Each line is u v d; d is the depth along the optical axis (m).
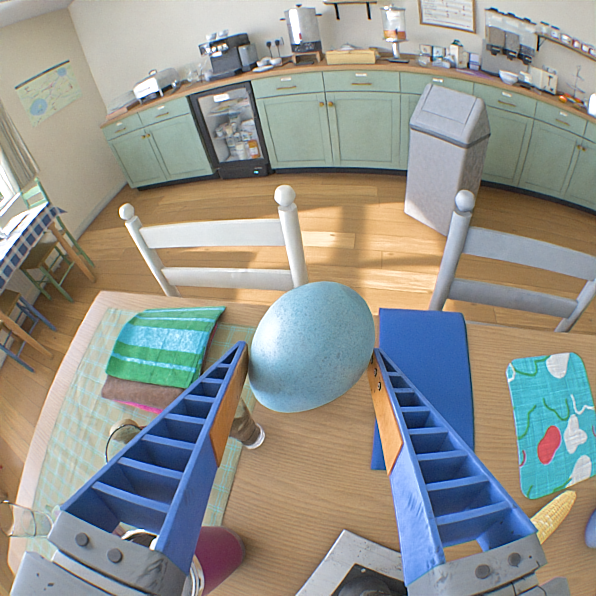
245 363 0.151
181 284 0.674
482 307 1.273
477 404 0.360
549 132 1.201
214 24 1.535
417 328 0.444
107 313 0.590
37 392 1.383
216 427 0.099
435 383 0.390
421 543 0.058
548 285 1.261
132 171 2.376
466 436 0.336
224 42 1.384
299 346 0.125
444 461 0.082
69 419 0.440
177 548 0.057
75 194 2.261
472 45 1.257
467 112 1.016
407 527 0.071
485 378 0.379
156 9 1.340
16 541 0.260
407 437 0.091
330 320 0.125
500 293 0.480
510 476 0.285
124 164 2.309
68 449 0.401
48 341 1.634
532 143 1.336
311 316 0.127
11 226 1.326
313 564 0.274
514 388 0.356
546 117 1.126
